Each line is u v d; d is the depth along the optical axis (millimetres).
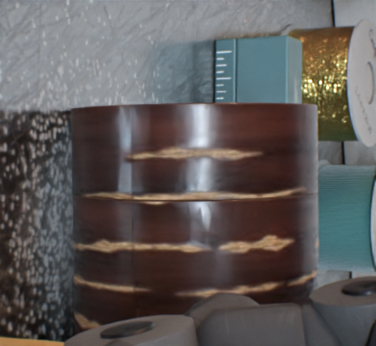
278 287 261
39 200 287
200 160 254
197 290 255
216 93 396
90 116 270
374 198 475
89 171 271
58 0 296
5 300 273
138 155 258
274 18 458
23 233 280
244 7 425
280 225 261
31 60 283
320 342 116
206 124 253
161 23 356
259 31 441
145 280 259
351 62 437
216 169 254
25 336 281
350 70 436
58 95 296
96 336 123
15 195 277
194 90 381
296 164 266
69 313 302
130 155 259
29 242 283
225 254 255
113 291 265
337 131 457
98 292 269
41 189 288
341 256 492
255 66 387
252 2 434
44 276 290
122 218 262
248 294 257
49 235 292
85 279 276
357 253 486
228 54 394
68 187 301
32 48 284
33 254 285
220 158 254
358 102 447
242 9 423
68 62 301
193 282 255
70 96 302
